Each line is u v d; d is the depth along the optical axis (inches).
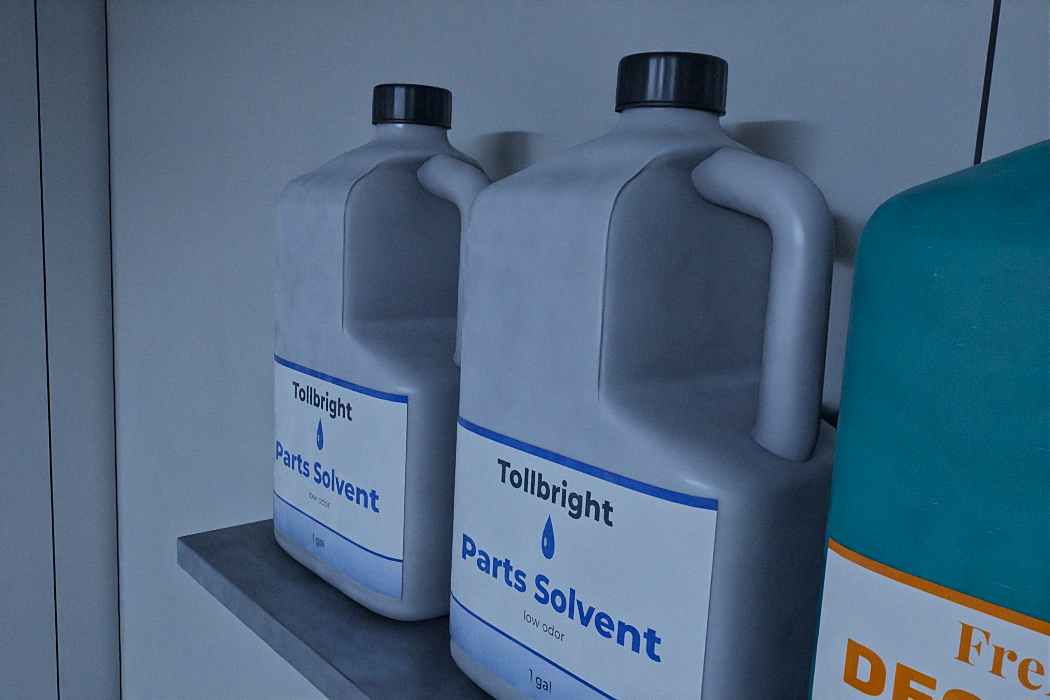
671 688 13.25
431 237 20.71
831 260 13.25
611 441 13.68
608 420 13.71
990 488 9.50
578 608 14.46
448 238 21.03
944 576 9.93
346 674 17.23
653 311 14.22
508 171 24.62
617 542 13.71
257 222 36.81
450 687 16.95
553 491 14.73
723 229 15.07
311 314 20.72
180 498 45.74
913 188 10.52
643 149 13.94
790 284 13.23
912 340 10.08
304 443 21.37
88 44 49.27
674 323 14.60
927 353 9.94
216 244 40.15
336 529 20.44
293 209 21.08
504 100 24.55
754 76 18.52
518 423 15.32
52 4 47.85
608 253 13.53
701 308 15.00
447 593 19.50
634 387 14.17
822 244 13.09
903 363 10.18
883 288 10.39
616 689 13.94
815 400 13.46
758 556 12.92
